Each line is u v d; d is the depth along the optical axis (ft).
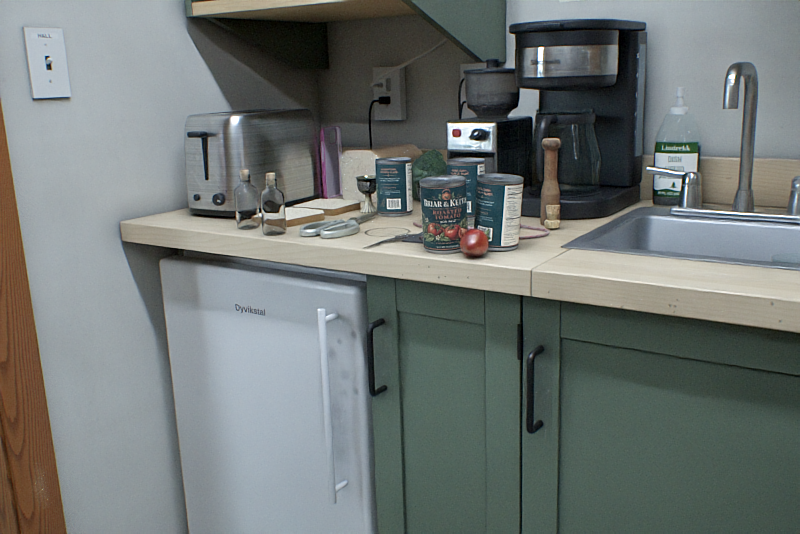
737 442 3.149
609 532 3.560
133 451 5.185
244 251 4.319
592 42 4.238
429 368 3.920
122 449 5.109
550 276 3.332
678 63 4.792
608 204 4.479
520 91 5.397
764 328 2.979
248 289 4.533
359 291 4.112
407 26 5.773
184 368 5.017
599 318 3.340
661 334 3.206
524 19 5.269
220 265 4.693
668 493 3.361
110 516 5.087
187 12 5.067
